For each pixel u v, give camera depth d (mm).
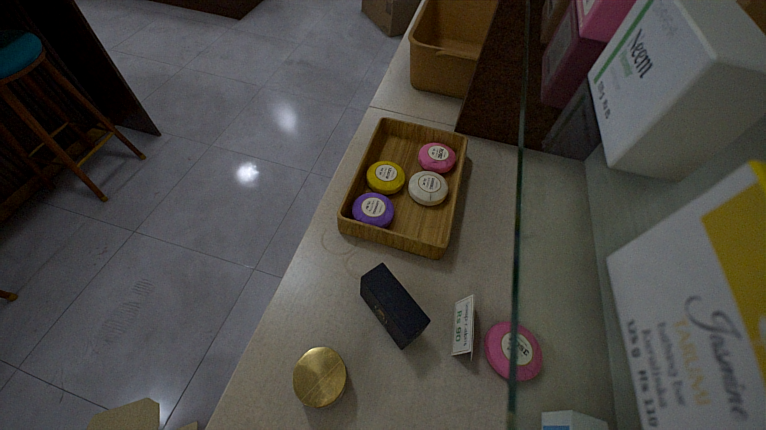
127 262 1348
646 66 156
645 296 110
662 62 145
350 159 586
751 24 137
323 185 1644
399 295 376
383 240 467
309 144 1813
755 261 78
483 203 542
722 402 78
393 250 480
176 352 1159
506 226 516
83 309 1228
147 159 1683
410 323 358
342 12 2767
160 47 2301
